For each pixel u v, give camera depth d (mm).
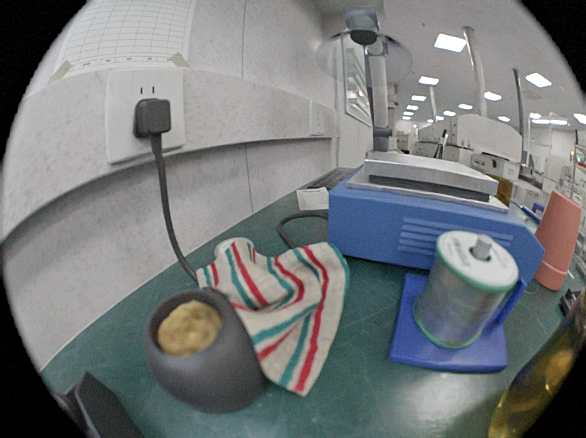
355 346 108
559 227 72
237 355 67
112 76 67
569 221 54
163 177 131
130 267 155
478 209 130
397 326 111
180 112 147
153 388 62
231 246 176
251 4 199
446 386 63
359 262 194
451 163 217
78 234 93
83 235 99
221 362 60
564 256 60
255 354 75
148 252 179
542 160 3328
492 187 128
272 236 252
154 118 104
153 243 185
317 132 465
